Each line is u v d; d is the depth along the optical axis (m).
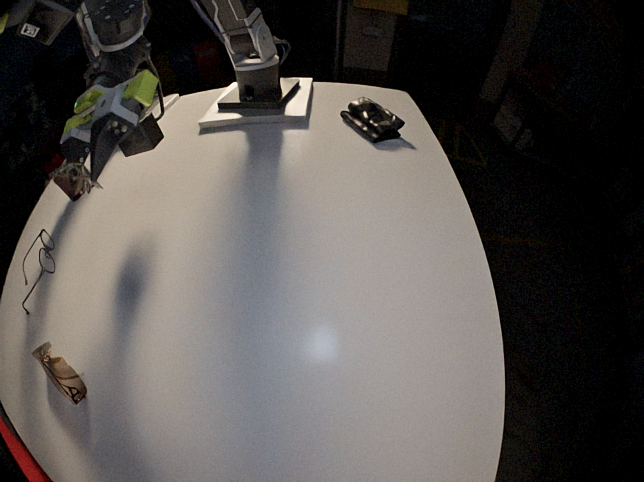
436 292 0.214
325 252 0.238
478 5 2.132
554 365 0.716
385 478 0.115
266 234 0.248
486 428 0.128
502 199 1.419
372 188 0.286
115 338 0.173
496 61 1.219
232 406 0.155
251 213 0.263
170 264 0.226
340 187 0.286
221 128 0.367
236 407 0.155
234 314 0.201
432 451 0.126
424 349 0.184
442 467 0.113
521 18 0.677
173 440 0.125
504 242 1.207
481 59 1.329
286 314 0.203
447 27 2.976
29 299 0.163
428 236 0.249
